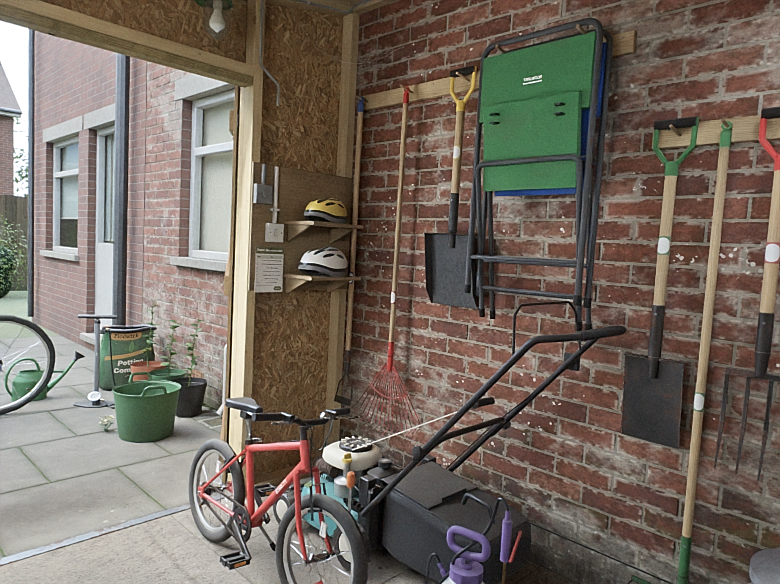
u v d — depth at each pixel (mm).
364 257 2925
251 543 2287
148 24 2261
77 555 2139
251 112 2544
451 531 1593
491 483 2397
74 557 2125
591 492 2087
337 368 3032
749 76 1715
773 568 1456
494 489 2390
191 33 2386
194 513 2362
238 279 2650
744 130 1706
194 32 2394
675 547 1889
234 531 2052
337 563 2177
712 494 1805
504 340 2338
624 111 1981
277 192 2628
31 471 2856
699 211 1817
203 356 4163
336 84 2945
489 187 2163
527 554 2030
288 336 2879
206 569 2092
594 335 1650
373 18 2850
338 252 2712
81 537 2259
